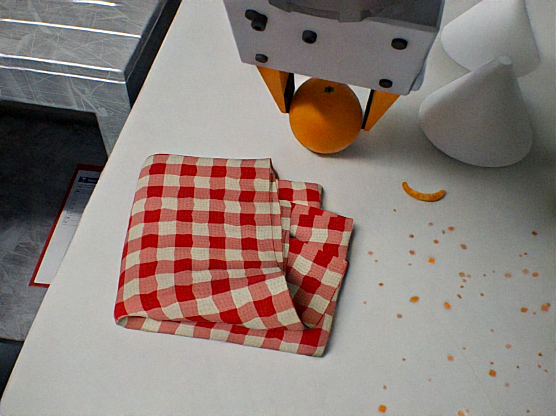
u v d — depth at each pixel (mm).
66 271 308
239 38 238
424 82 428
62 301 297
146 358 280
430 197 350
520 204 358
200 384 274
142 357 281
